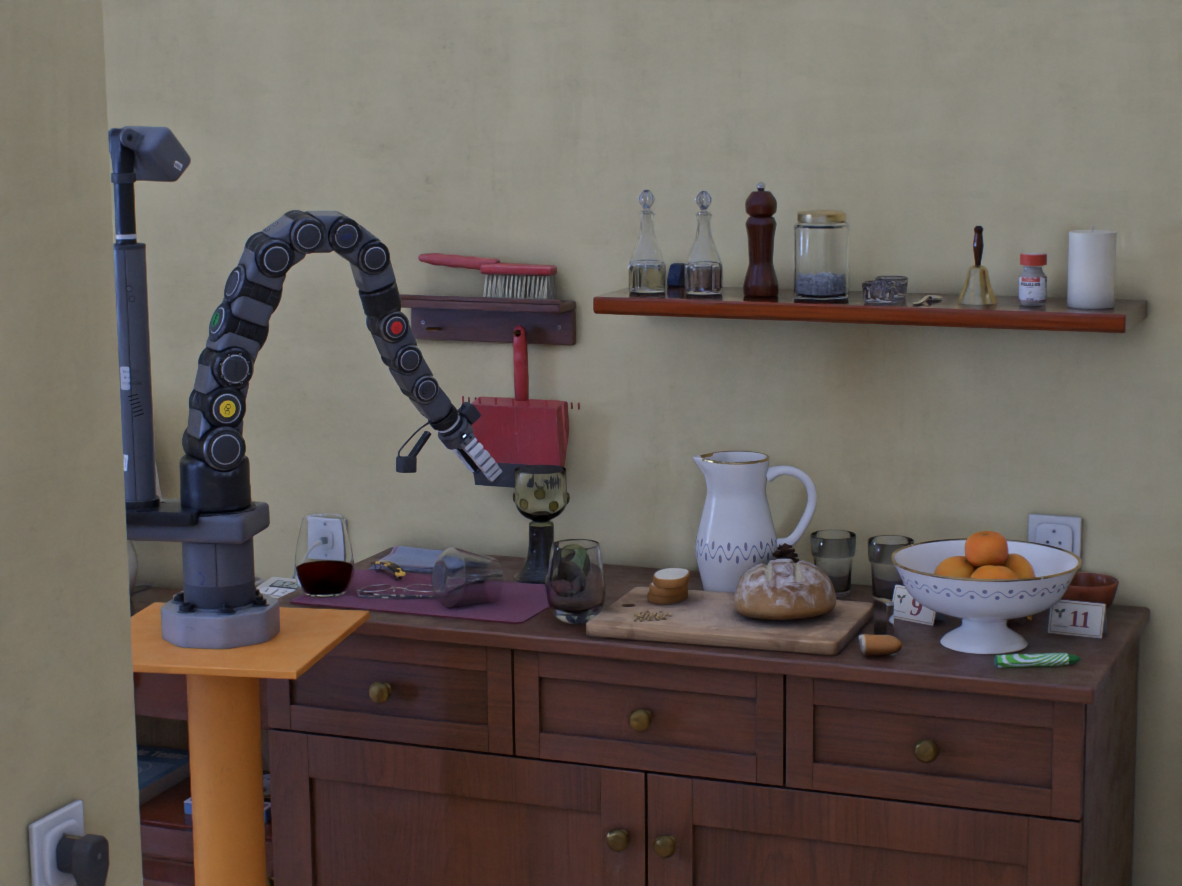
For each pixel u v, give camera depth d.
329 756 3.605
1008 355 3.585
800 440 3.735
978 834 3.227
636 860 3.434
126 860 2.385
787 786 3.323
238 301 3.218
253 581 3.289
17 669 2.193
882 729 3.263
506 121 3.836
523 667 3.452
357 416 4.033
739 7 3.655
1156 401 3.511
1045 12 3.478
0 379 2.144
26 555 2.196
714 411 3.782
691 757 3.373
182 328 4.138
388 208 3.945
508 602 3.613
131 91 4.097
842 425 3.704
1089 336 3.533
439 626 3.482
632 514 3.867
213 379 3.216
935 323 3.415
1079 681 3.149
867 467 3.700
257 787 3.327
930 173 3.584
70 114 2.223
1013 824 3.205
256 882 3.342
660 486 3.840
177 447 4.183
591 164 3.792
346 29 3.919
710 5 3.672
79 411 2.264
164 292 4.139
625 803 3.425
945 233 3.590
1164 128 3.441
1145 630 3.575
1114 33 3.445
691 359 3.783
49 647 2.239
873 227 3.632
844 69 3.608
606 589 3.703
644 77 3.733
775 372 3.732
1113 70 3.455
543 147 3.819
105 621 2.326
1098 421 3.549
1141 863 3.638
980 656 3.281
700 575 3.673
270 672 3.120
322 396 4.053
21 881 2.218
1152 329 3.496
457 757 3.520
